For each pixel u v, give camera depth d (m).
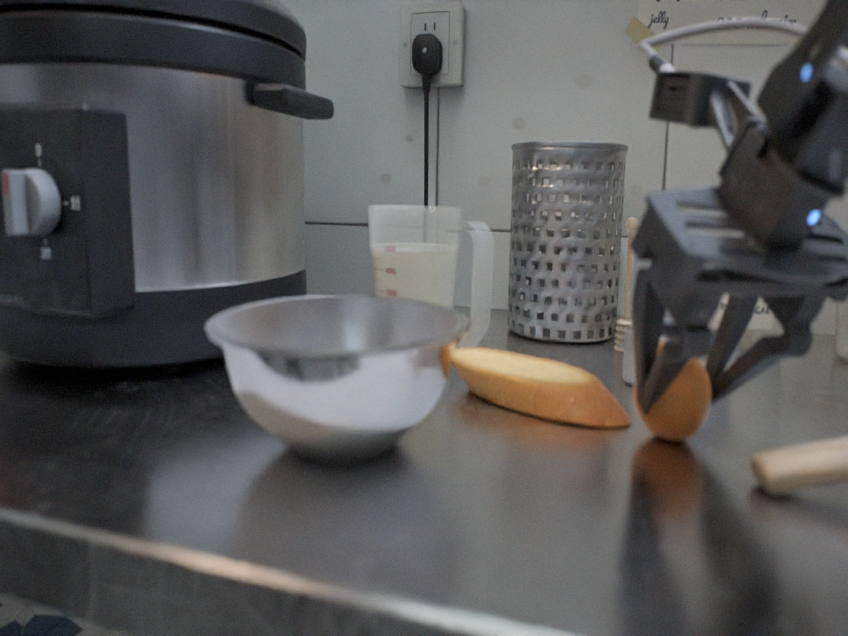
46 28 0.424
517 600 0.236
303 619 0.245
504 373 0.445
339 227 0.869
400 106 0.819
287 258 0.562
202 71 0.464
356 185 0.852
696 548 0.272
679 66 0.717
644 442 0.388
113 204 0.435
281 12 0.523
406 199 0.835
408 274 0.525
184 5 0.448
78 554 0.276
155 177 0.457
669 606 0.233
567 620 0.225
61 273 0.427
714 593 0.241
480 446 0.377
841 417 0.437
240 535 0.275
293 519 0.289
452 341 0.325
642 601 0.236
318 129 0.857
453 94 0.797
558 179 0.724
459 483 0.329
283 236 0.553
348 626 0.239
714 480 0.337
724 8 0.694
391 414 0.318
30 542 0.284
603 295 0.628
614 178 0.615
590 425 0.414
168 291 0.471
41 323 0.460
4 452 0.350
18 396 0.442
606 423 0.409
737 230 0.320
